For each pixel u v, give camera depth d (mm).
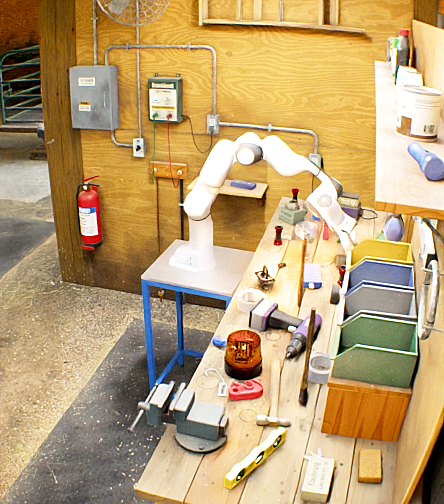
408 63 1847
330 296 2131
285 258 2496
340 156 3043
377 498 1264
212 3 2860
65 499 2238
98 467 2444
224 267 2560
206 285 2411
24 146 7549
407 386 1374
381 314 1502
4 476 2322
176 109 3122
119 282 3905
